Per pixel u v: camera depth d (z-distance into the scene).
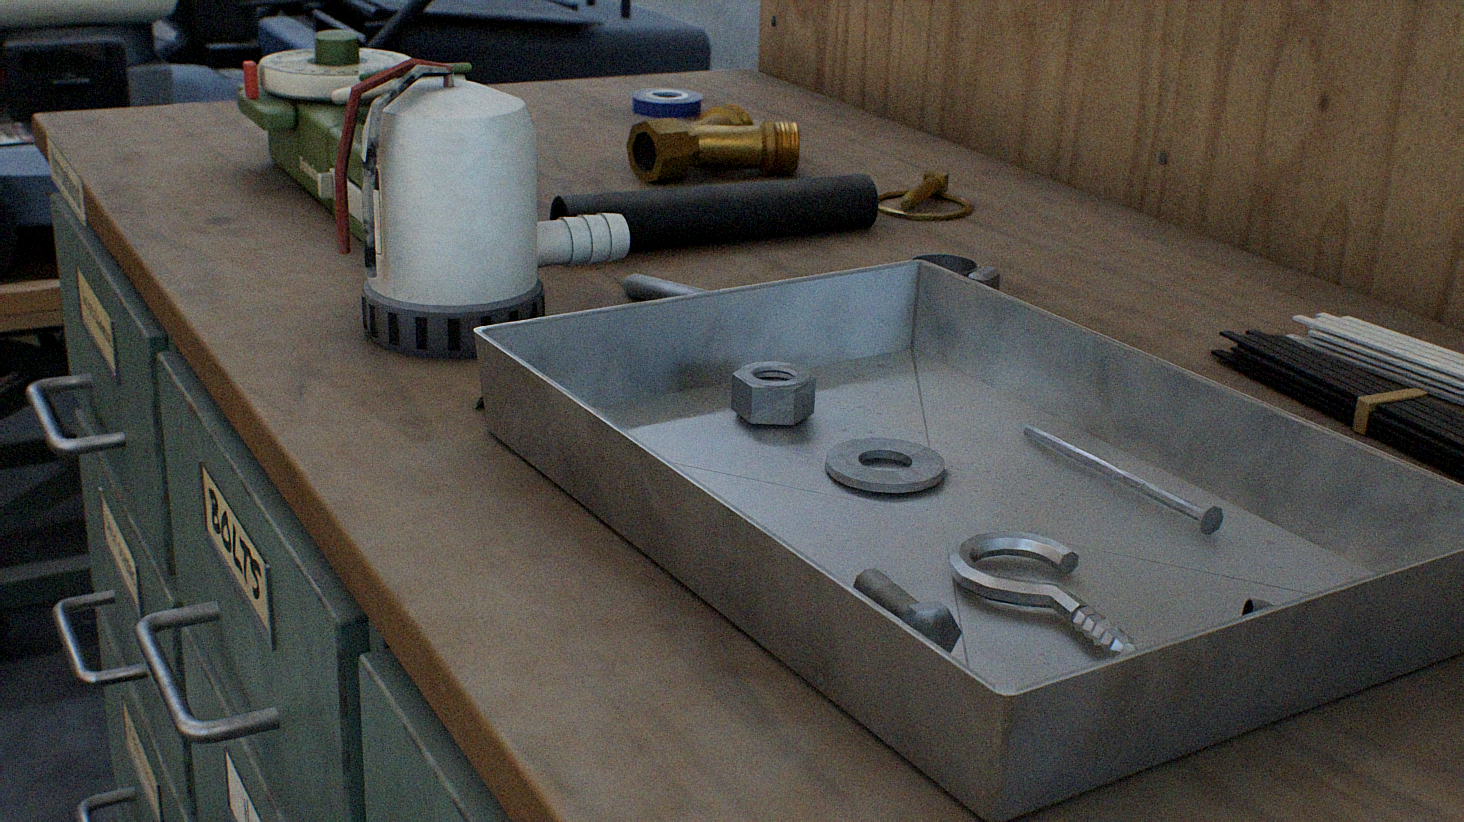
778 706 0.420
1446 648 0.447
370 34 2.182
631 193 0.764
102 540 0.996
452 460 0.550
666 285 0.694
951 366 0.639
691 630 0.453
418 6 2.172
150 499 0.819
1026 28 0.934
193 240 0.765
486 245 0.626
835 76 1.108
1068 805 0.385
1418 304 0.732
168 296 0.695
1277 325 0.706
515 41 2.315
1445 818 0.386
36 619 2.341
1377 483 0.489
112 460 0.913
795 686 0.429
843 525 0.510
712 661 0.438
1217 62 0.814
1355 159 0.751
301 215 0.808
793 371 0.585
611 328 0.586
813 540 0.500
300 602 0.572
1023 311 0.604
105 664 1.068
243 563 0.643
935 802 0.384
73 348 0.986
